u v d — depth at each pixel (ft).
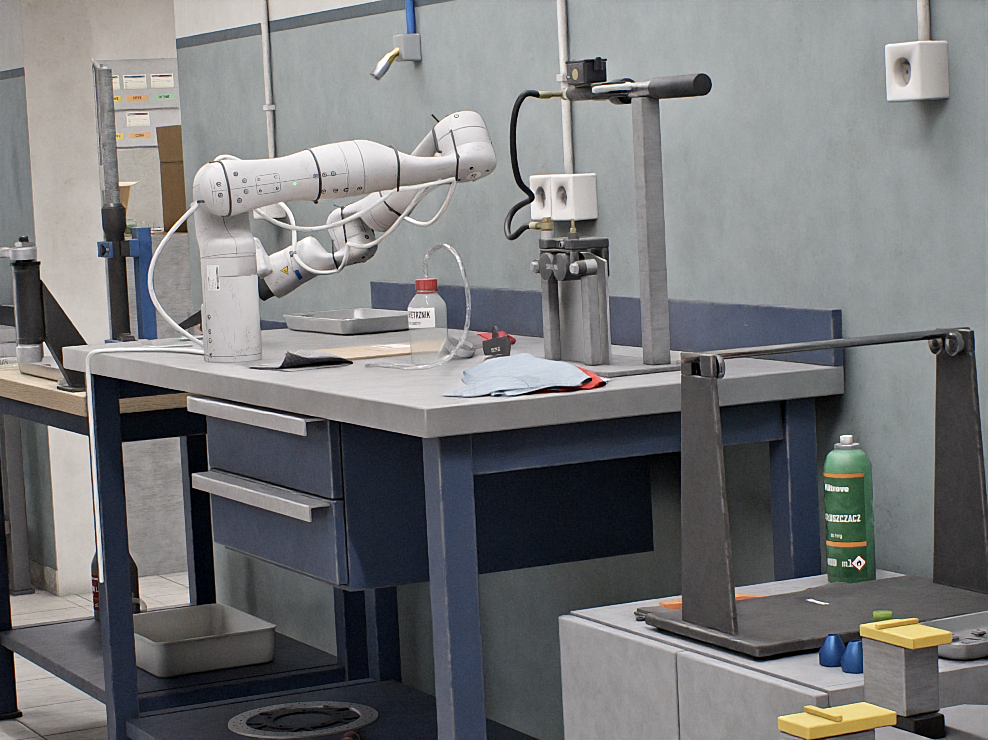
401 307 15.632
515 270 14.432
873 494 11.383
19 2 23.070
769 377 11.224
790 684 9.057
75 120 23.372
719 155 12.326
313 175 13.381
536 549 12.231
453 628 10.693
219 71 18.513
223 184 13.209
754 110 12.006
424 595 15.977
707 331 12.343
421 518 11.941
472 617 10.731
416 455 11.910
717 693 9.471
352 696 15.531
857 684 8.957
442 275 15.327
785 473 11.441
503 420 10.634
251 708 15.336
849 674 9.129
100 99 18.238
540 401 10.708
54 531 23.509
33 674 19.963
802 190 11.693
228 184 13.208
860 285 11.335
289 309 17.656
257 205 13.310
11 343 15.813
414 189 14.054
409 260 15.747
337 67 16.519
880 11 11.020
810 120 11.584
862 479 10.835
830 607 10.088
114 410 15.054
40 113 23.219
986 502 10.168
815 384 11.337
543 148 13.992
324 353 12.713
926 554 11.054
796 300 11.818
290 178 13.342
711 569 9.727
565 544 12.302
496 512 12.120
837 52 11.342
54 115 23.279
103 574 15.111
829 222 11.515
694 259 12.624
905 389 11.091
